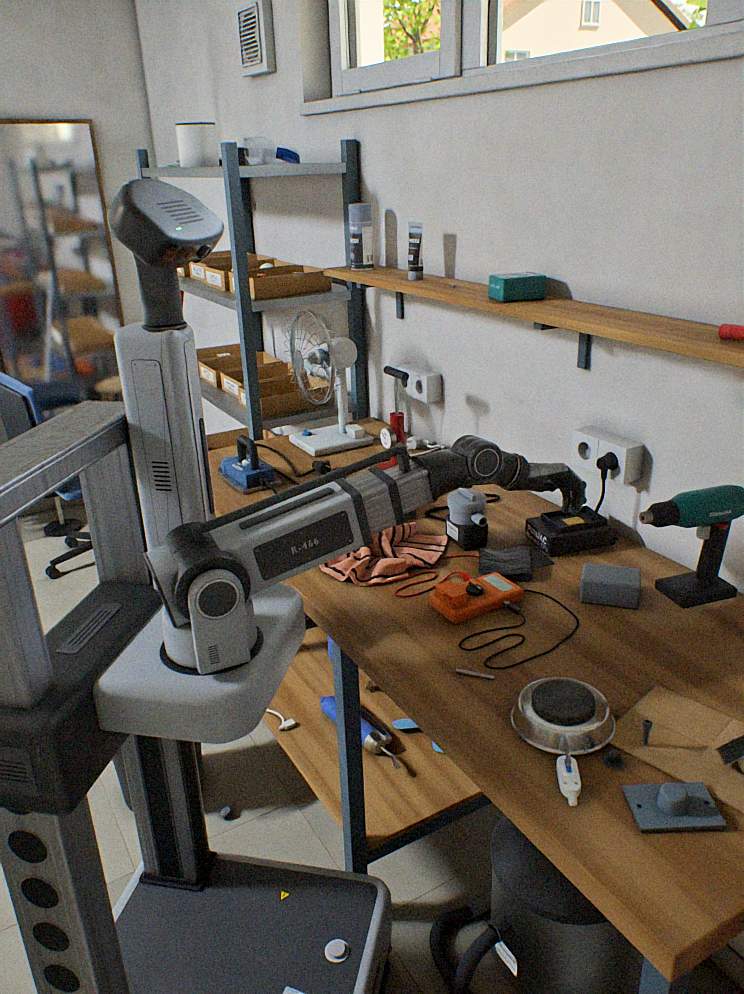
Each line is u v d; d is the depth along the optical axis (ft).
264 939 5.178
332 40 8.039
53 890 4.059
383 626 4.694
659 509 4.301
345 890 5.498
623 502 5.625
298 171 7.362
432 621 4.727
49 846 3.932
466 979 5.274
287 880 5.590
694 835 3.209
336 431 7.817
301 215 8.932
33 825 3.896
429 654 4.416
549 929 5.146
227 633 3.792
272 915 5.338
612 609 4.786
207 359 9.814
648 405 5.233
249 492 6.643
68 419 4.179
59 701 3.678
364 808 5.874
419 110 6.644
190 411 4.168
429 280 6.673
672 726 3.790
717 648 4.384
